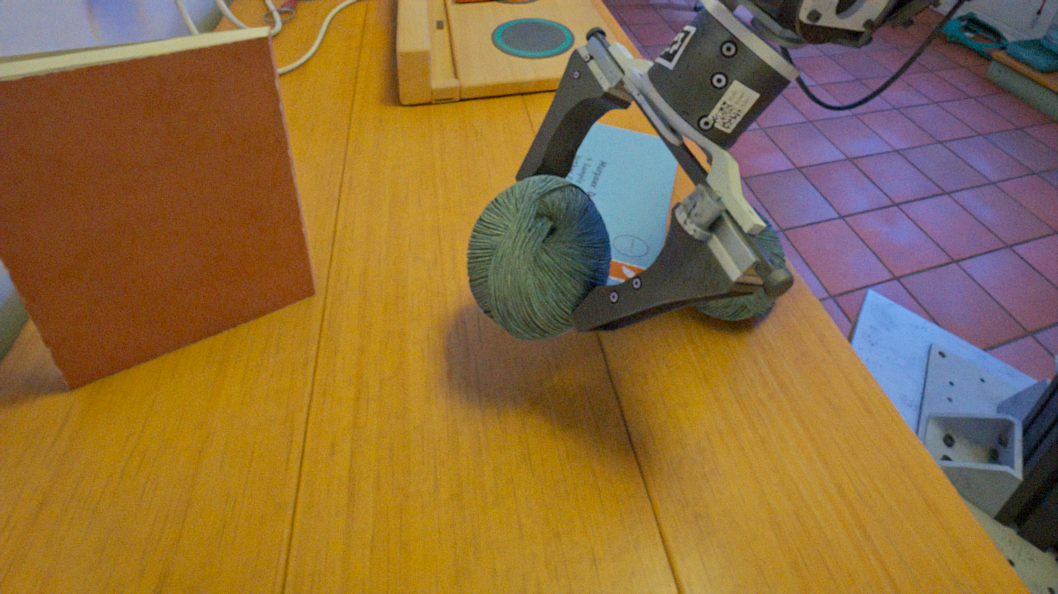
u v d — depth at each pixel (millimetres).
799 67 2266
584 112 320
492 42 574
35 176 221
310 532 228
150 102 233
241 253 285
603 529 239
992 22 2720
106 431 253
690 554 234
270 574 216
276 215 288
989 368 664
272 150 273
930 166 1756
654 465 262
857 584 231
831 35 259
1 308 306
